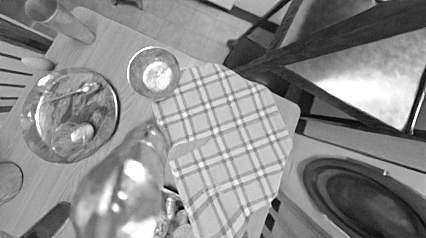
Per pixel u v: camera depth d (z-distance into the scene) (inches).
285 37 15.84
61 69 10.76
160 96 9.22
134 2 44.89
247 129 11.32
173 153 11.06
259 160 11.01
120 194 4.56
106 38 12.26
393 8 6.65
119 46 12.18
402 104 15.06
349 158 24.30
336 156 26.68
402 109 14.99
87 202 4.57
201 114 11.42
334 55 15.67
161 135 9.61
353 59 15.65
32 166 10.77
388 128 14.68
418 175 18.04
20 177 10.42
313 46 10.36
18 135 11.05
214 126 11.30
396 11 6.47
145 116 11.41
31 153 10.89
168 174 10.85
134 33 12.36
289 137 11.29
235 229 9.33
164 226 9.12
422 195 17.28
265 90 11.75
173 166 10.84
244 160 10.99
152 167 5.46
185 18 44.44
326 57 15.62
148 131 8.99
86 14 12.53
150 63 11.80
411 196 17.26
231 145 11.13
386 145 21.36
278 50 14.44
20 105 11.37
